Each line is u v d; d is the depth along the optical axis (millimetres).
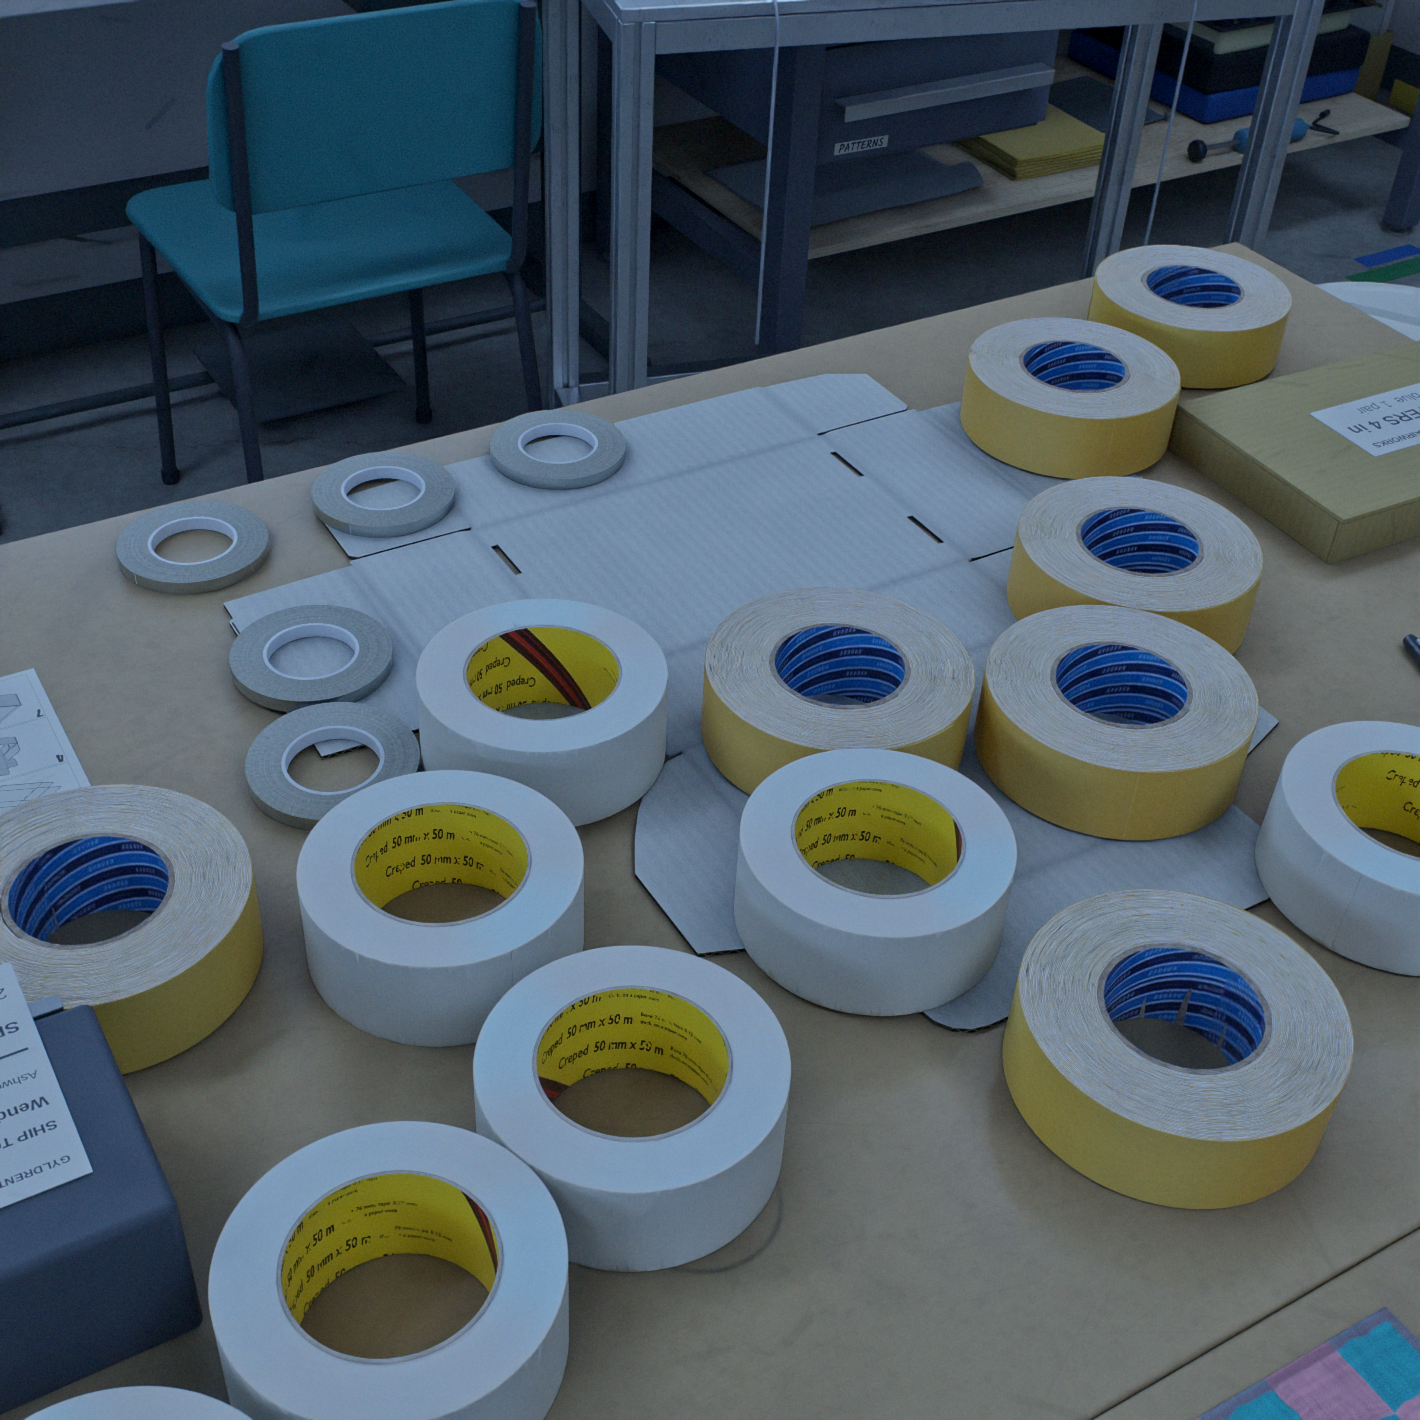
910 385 1271
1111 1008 806
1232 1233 731
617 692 901
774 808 840
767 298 2914
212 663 993
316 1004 805
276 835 889
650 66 2077
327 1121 756
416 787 845
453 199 2474
